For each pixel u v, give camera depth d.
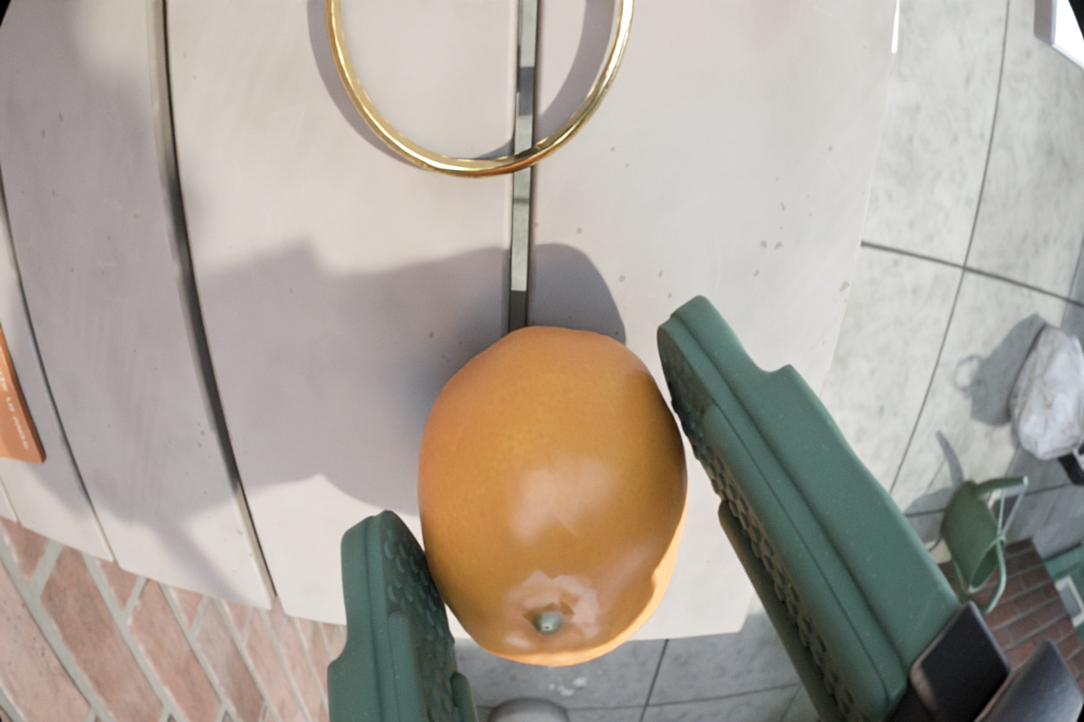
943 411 1.101
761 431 0.077
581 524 0.090
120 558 0.172
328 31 0.092
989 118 0.770
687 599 0.175
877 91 0.102
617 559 0.092
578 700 1.545
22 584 0.234
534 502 0.089
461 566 0.094
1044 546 1.459
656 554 0.097
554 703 1.543
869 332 0.998
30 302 0.119
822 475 0.068
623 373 0.102
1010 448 1.181
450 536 0.094
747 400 0.081
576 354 0.103
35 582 0.250
